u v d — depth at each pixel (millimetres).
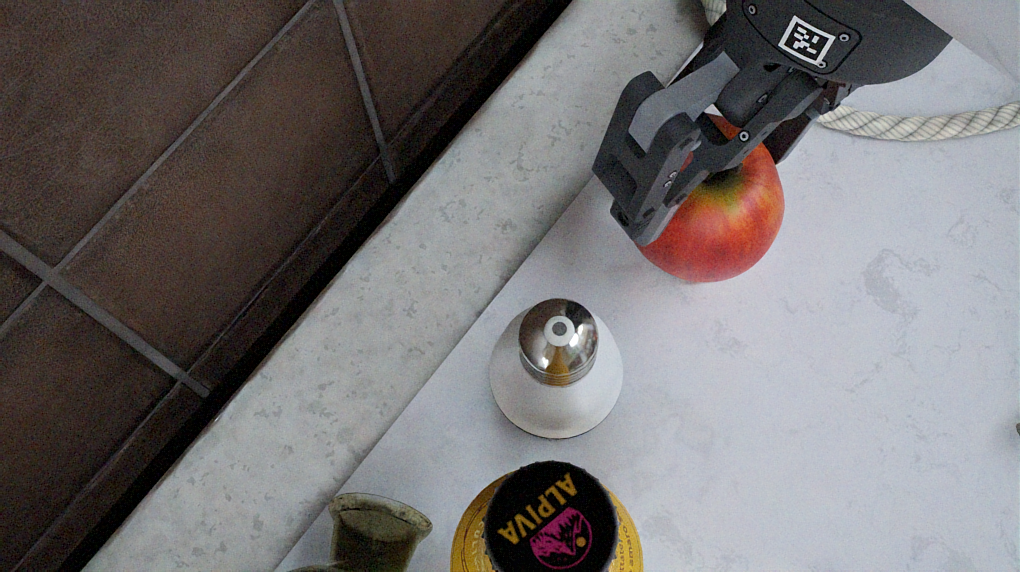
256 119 438
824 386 449
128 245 414
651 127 325
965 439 441
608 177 368
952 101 490
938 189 476
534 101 498
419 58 534
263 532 437
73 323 415
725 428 444
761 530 430
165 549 436
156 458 562
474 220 479
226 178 446
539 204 481
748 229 414
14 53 304
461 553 294
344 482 443
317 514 439
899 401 446
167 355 502
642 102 325
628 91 326
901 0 281
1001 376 449
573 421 374
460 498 437
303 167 500
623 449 442
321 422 451
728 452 441
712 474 438
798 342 455
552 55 505
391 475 440
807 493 435
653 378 451
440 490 438
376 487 439
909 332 456
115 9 328
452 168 488
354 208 582
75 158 355
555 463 214
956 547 427
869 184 478
